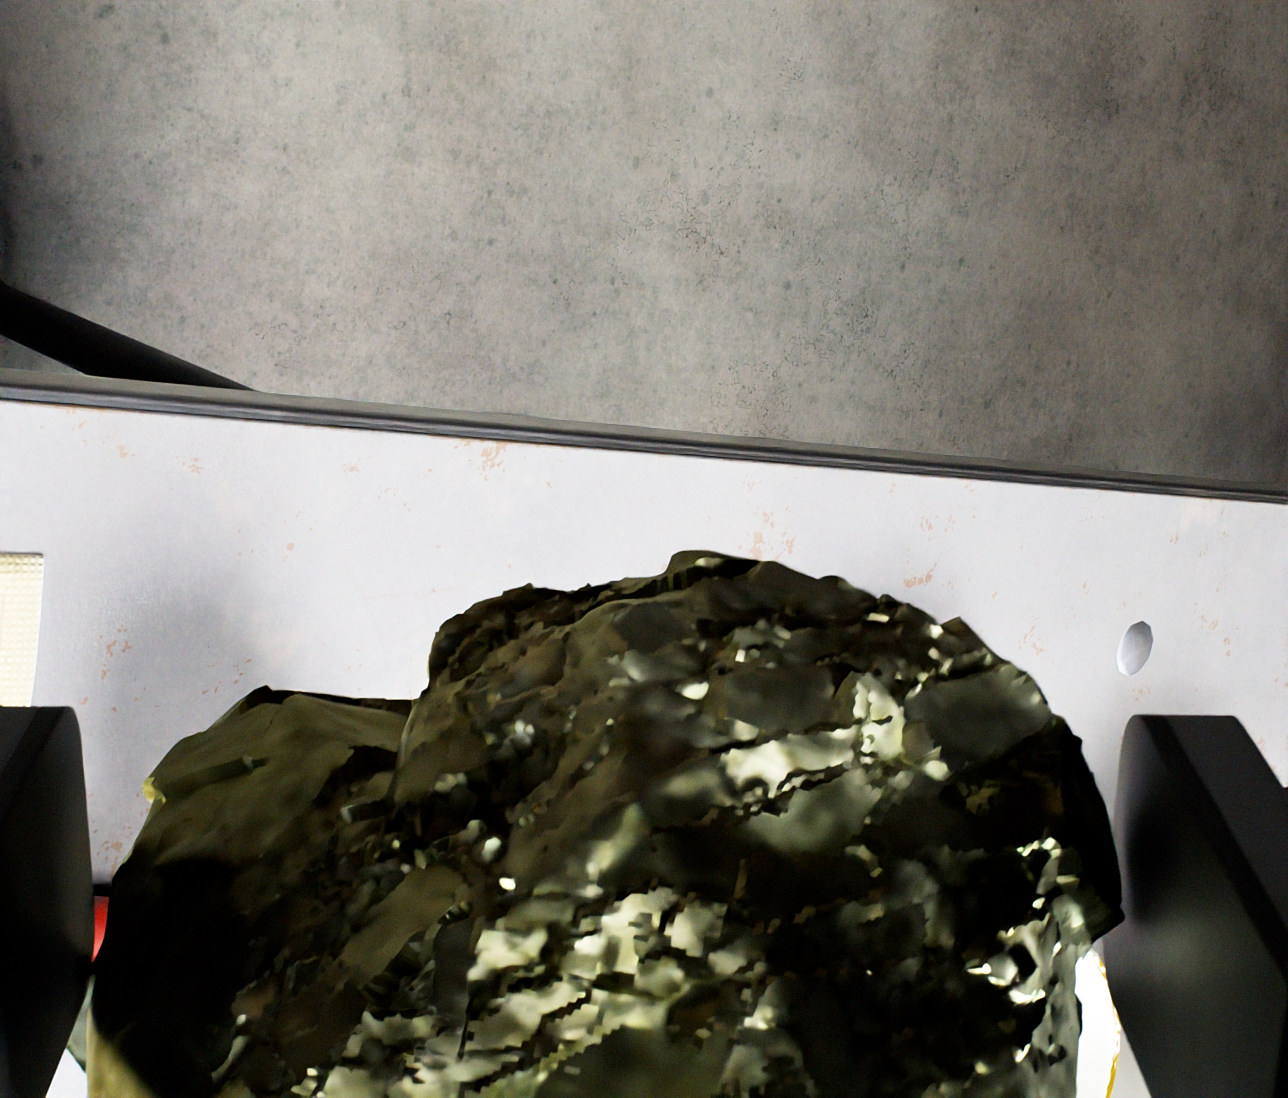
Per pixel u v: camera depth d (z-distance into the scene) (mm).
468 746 140
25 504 403
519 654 143
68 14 1160
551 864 131
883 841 136
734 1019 129
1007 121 1663
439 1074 129
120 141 1198
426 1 1301
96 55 1176
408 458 457
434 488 464
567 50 1378
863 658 142
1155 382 1872
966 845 139
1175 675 666
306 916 138
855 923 132
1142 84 1757
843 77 1540
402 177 1322
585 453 489
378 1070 130
